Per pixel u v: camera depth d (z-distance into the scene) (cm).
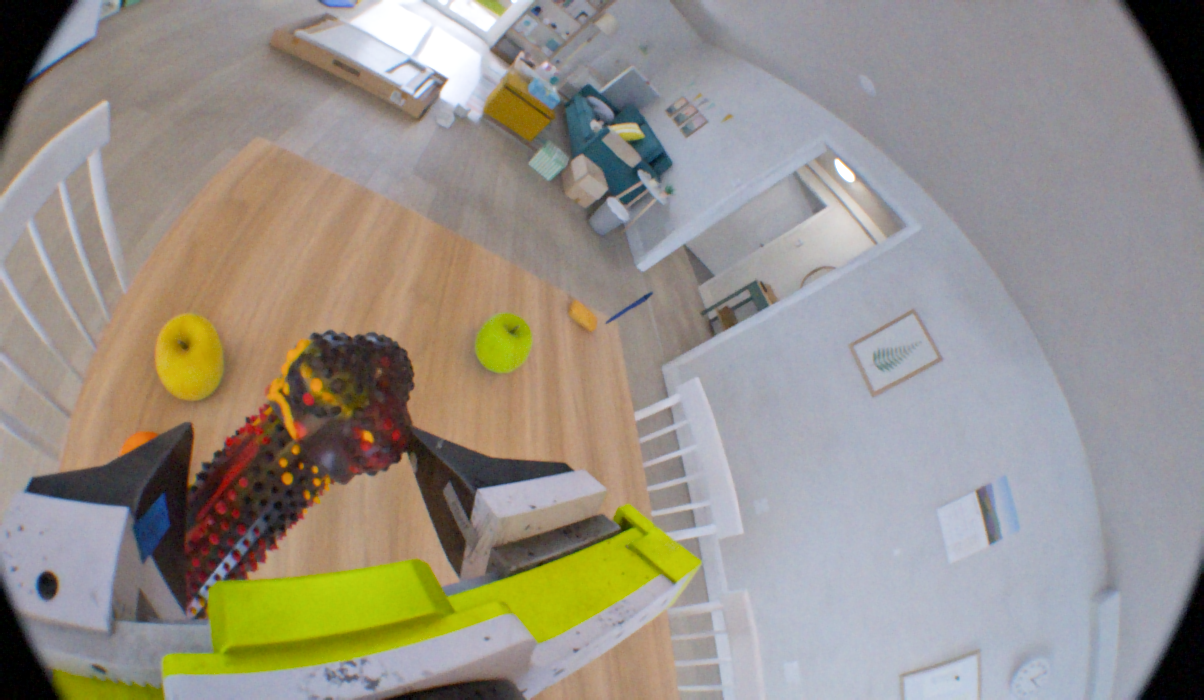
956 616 84.5
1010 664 46.7
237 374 24.4
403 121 171.8
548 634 5.9
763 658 145.0
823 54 152.3
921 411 136.8
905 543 121.2
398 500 33.2
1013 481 88.0
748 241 532.5
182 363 16.2
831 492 159.7
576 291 229.0
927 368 138.1
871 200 266.1
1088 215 32.2
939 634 86.6
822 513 159.1
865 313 173.5
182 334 16.9
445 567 33.2
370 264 42.8
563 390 61.8
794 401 192.1
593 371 70.9
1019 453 89.3
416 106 175.5
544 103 254.4
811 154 229.8
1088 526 43.4
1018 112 42.9
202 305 22.6
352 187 44.5
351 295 38.8
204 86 64.9
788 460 183.5
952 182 116.3
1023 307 97.1
